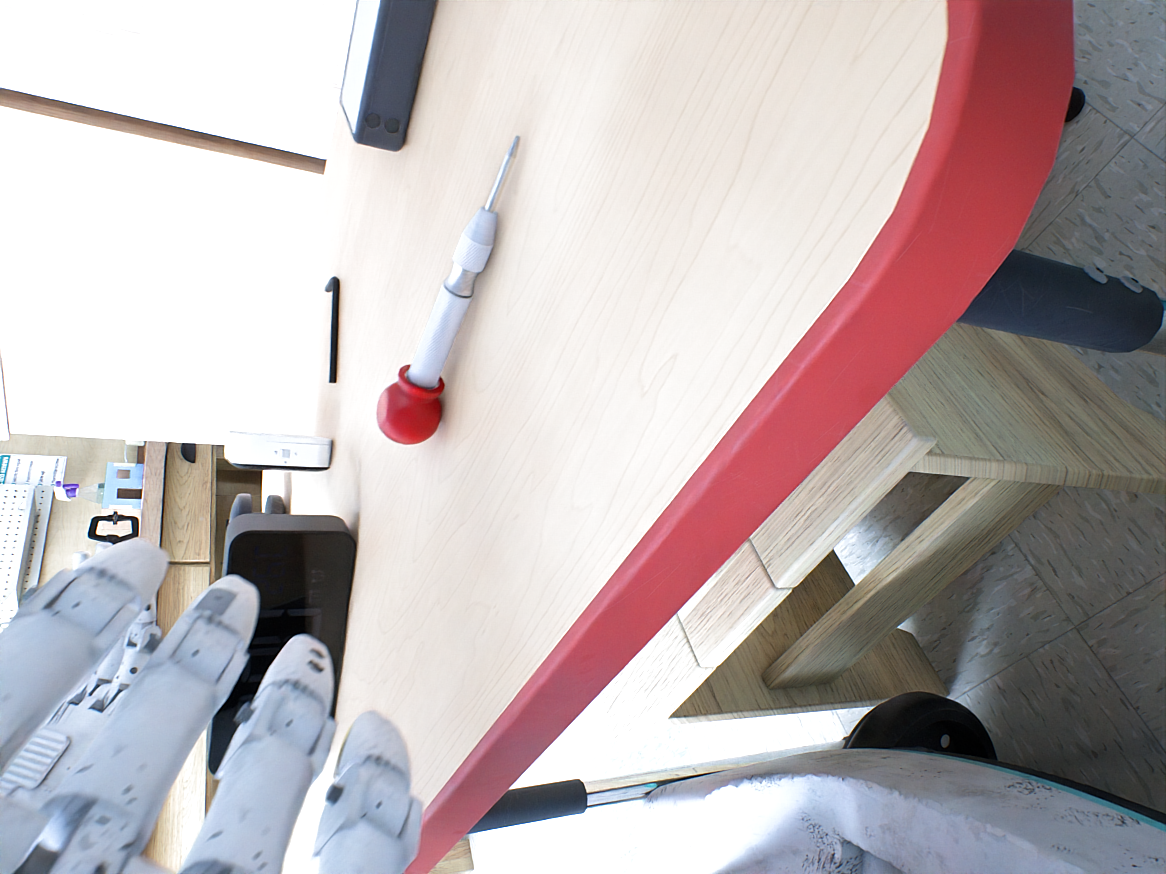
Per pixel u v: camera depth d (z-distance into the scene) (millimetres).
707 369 185
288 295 841
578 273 246
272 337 879
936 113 134
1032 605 732
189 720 123
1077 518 702
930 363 540
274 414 875
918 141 136
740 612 525
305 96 686
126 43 620
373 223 503
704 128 192
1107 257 694
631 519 210
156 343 844
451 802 327
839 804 514
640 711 622
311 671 156
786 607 796
